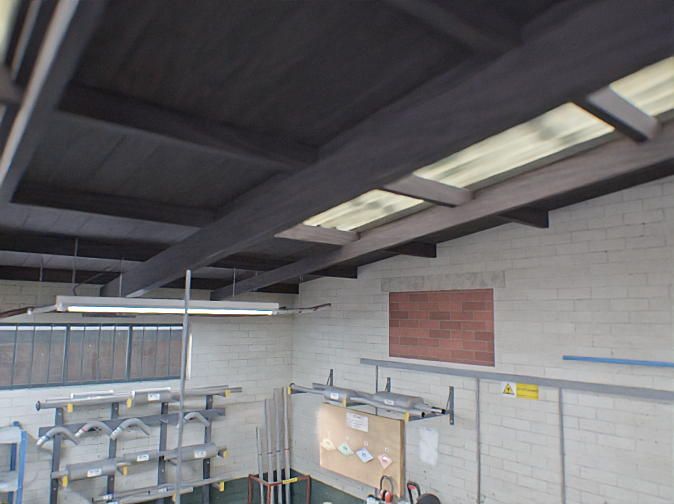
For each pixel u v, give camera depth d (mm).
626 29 1166
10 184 1842
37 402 4105
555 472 3281
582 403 3192
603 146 2396
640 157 2108
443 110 1579
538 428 3401
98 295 4483
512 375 3552
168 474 4725
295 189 2187
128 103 1722
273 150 2085
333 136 2139
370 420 4558
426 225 2998
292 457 5533
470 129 1491
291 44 1510
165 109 1804
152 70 1589
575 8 1364
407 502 4007
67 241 3363
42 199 2409
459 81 1540
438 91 1723
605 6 1209
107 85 1649
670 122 2178
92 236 3339
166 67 1579
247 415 5304
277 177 2485
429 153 1608
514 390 3562
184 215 2860
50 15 1231
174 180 2493
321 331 5345
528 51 1363
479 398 3782
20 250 3183
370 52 1578
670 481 2772
